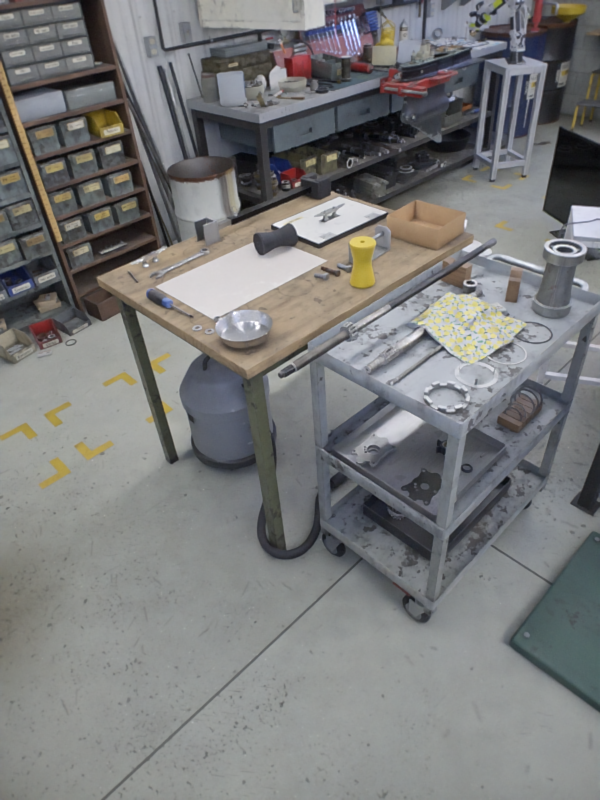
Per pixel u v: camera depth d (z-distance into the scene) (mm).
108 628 1811
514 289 1533
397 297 1482
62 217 3027
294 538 2036
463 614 1775
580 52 5571
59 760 1521
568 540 1956
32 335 3203
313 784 1444
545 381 2617
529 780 1419
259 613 1821
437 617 1773
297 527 2072
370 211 2059
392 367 1368
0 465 2413
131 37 3154
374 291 1652
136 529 2109
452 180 4651
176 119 3461
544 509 2064
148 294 1673
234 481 2263
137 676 1687
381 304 1566
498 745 1486
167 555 2013
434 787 1422
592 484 1973
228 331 1514
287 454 2360
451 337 1422
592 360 2716
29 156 2757
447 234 1839
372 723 1548
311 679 1650
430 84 3398
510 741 1491
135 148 3143
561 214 3771
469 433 1673
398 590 1853
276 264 1817
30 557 2040
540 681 1604
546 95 5541
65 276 3234
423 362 1376
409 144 4164
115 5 3024
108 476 2326
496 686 1602
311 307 1605
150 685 1664
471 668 1645
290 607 1830
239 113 3222
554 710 1542
